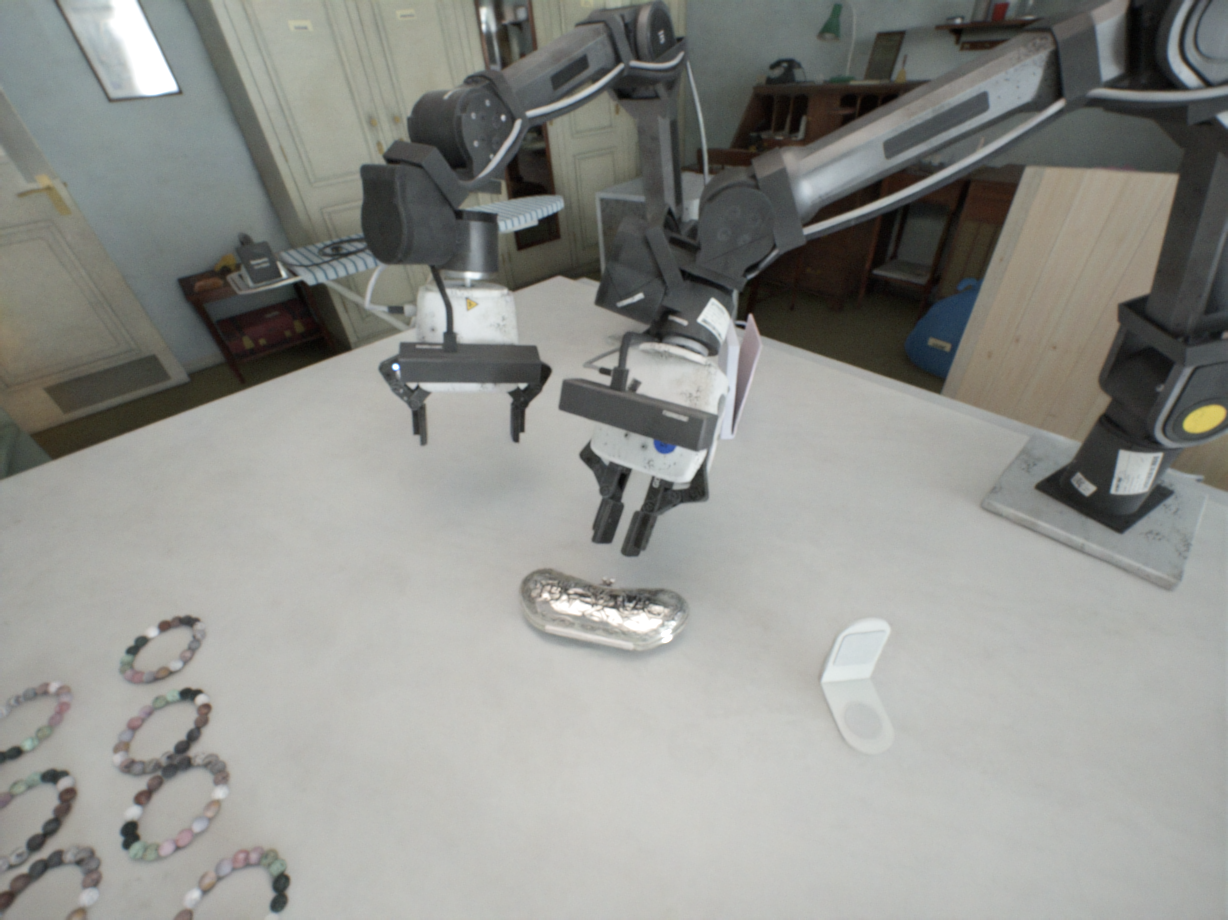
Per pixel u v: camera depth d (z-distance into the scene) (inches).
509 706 15.87
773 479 23.12
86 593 20.71
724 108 139.04
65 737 16.01
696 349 17.02
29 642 18.98
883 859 12.23
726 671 16.25
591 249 149.09
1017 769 13.48
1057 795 12.95
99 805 14.38
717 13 128.84
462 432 27.88
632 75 22.44
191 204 107.78
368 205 16.11
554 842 13.01
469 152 16.25
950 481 22.19
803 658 16.39
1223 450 54.68
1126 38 11.41
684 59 22.54
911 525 20.41
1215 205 13.21
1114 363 18.04
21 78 86.33
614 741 14.84
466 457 26.08
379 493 24.35
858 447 24.45
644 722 15.20
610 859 12.65
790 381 29.54
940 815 12.83
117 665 17.96
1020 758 13.68
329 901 12.35
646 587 19.01
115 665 17.96
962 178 94.18
